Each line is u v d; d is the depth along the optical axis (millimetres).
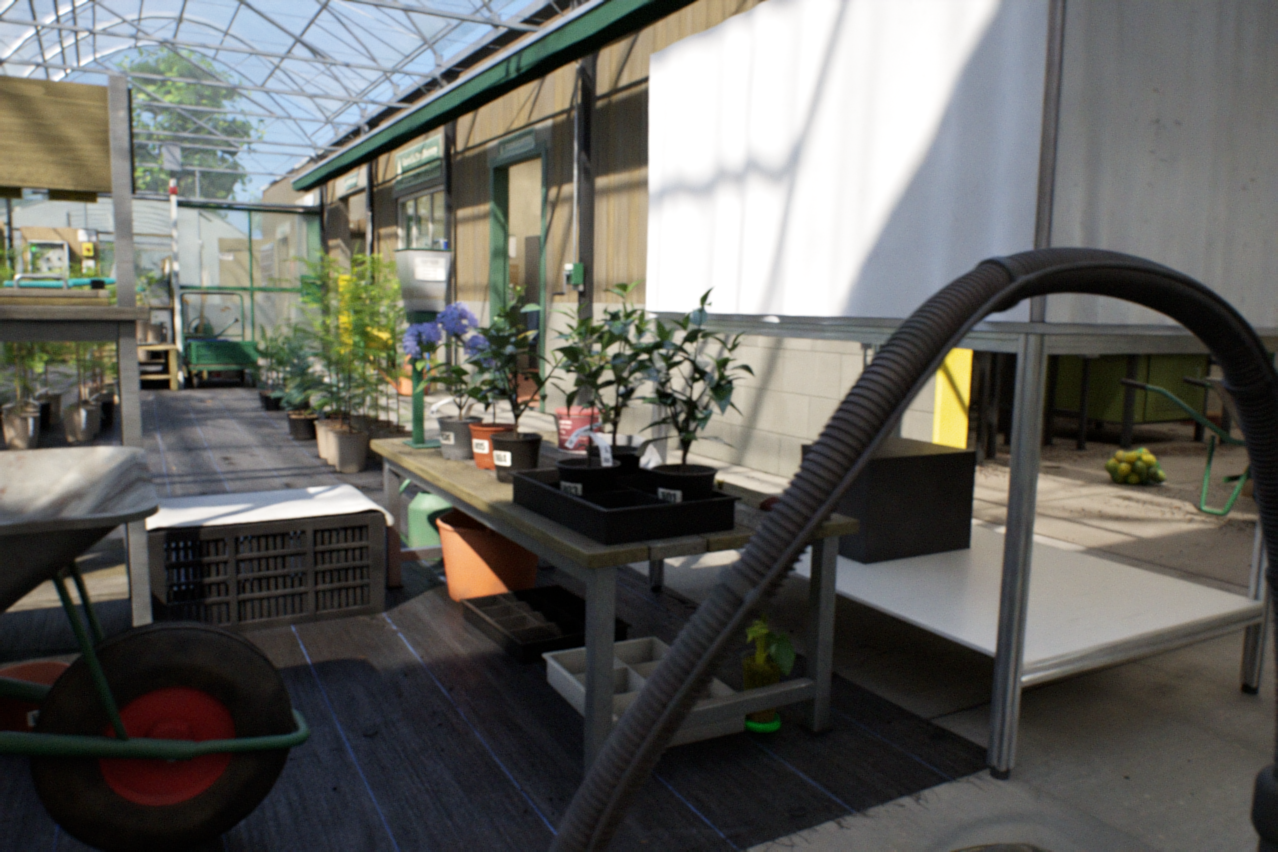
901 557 2515
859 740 1957
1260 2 1836
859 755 1891
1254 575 2204
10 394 8372
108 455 1643
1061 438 6841
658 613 2750
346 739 1912
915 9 1842
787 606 2842
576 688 2078
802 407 4862
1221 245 1895
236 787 1515
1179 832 1621
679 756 1874
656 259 2793
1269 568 776
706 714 1839
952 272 1796
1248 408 719
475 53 8574
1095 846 1576
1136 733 2010
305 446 5735
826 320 2158
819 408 4748
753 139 2316
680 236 2652
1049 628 1979
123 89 2109
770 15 2248
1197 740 1979
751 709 1894
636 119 6184
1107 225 1704
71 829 1413
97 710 1401
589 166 6620
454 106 7782
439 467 2449
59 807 1398
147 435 6050
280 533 2542
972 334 1804
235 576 2489
